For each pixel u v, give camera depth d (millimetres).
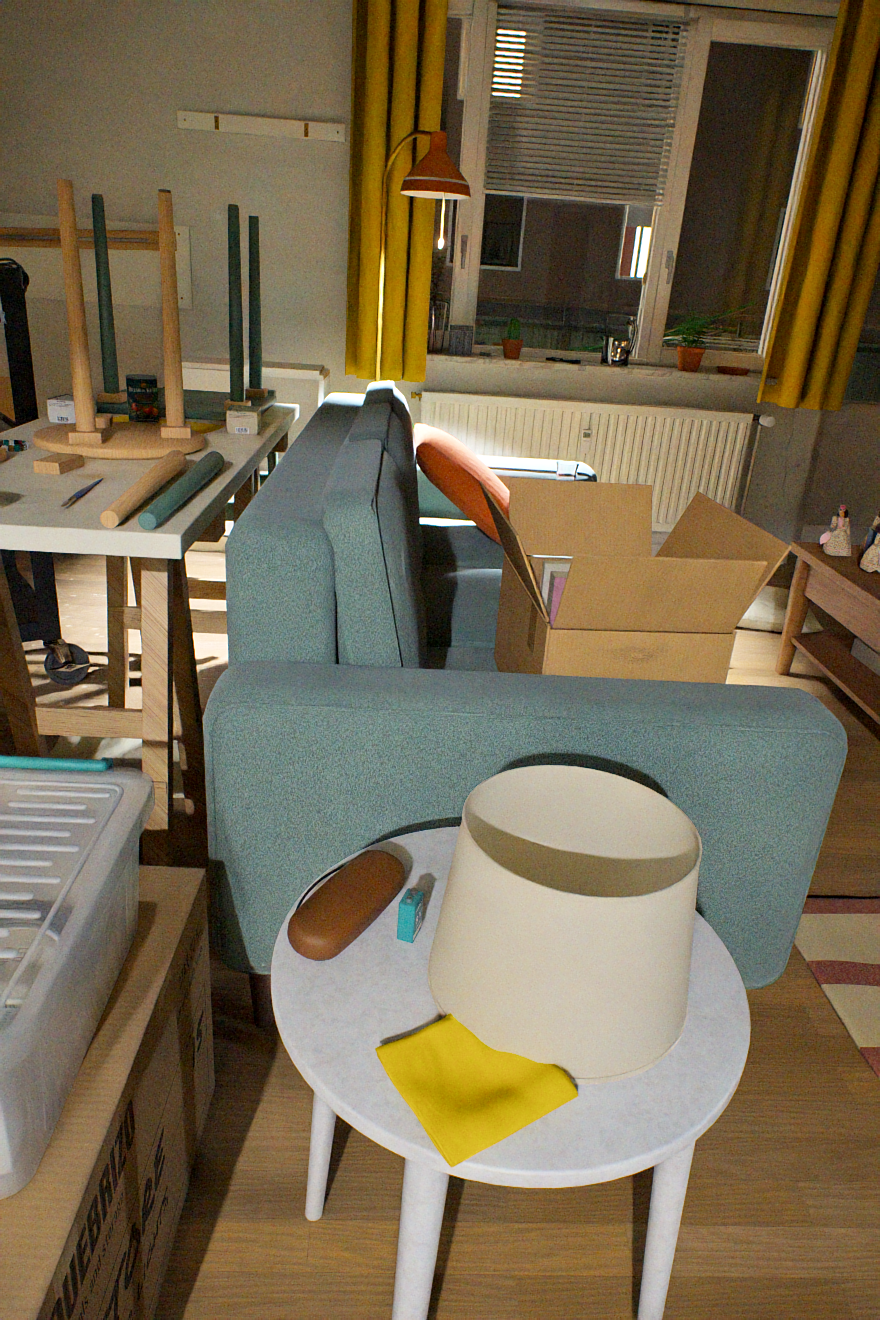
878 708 2334
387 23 3035
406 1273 745
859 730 2527
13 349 2060
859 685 2470
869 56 3098
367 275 3323
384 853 927
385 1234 1097
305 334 3681
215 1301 1013
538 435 3767
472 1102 682
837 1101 1329
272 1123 1230
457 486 2297
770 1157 1234
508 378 3775
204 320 3647
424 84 3120
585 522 1644
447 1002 762
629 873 878
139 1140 886
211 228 3513
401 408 2223
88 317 3629
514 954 698
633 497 1657
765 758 1155
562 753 1142
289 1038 740
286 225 3516
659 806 819
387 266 3342
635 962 689
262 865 1198
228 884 1217
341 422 2053
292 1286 1033
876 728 2547
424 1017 771
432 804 1166
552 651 1299
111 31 3245
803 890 1258
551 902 673
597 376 3783
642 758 1148
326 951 809
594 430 3766
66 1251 692
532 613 1381
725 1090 721
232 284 2026
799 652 3073
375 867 900
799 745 1156
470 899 727
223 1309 1005
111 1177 801
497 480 2432
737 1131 1269
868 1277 1089
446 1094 688
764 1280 1077
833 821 2063
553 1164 649
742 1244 1116
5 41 3247
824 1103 1324
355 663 1269
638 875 870
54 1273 667
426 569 2187
